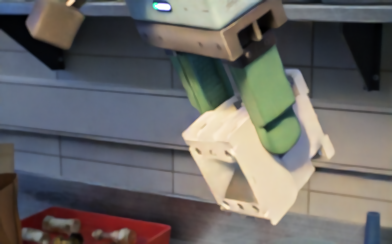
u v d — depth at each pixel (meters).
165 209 1.253
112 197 1.304
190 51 0.438
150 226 1.239
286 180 0.481
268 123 0.443
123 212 1.298
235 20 0.405
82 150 1.339
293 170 0.485
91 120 1.274
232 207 0.492
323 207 1.130
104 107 1.255
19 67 1.376
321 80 1.095
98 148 1.320
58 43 0.400
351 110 1.046
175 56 0.477
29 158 1.405
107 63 1.277
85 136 1.290
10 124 1.367
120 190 1.293
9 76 1.388
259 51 0.426
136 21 0.469
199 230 1.228
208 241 1.223
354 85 1.072
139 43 1.238
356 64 0.966
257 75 0.430
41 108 1.323
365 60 1.005
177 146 1.201
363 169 1.056
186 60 0.475
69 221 1.260
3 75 1.399
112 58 1.270
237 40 0.406
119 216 1.304
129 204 1.289
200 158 0.480
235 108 0.487
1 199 1.032
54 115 1.312
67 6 0.396
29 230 1.217
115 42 1.261
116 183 1.315
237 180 0.467
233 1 0.399
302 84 0.488
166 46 0.458
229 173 0.468
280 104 0.446
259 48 0.426
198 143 0.470
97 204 1.323
